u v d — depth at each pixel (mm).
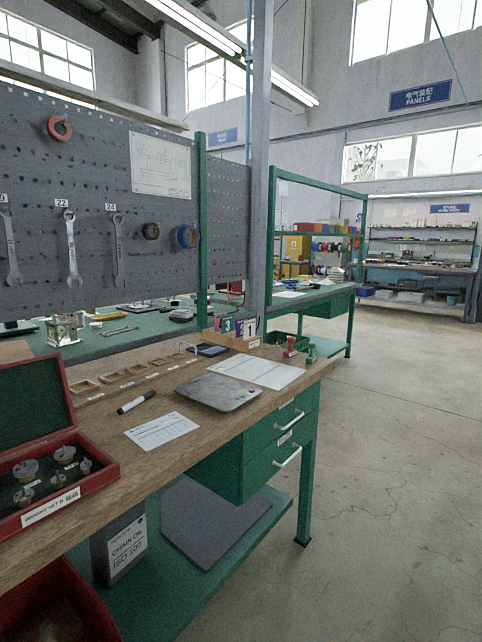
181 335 1752
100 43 12214
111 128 1185
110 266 1261
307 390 1252
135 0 1991
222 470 1043
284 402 1062
